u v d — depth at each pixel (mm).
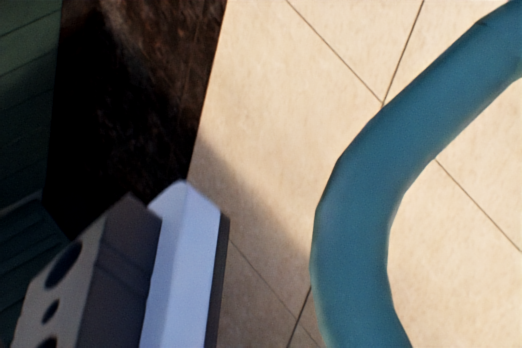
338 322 448
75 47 2598
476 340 2041
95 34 2608
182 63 2388
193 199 161
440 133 485
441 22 1792
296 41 2079
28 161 2785
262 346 2615
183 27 2332
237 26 2194
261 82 2209
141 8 2420
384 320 447
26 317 153
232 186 2436
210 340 145
